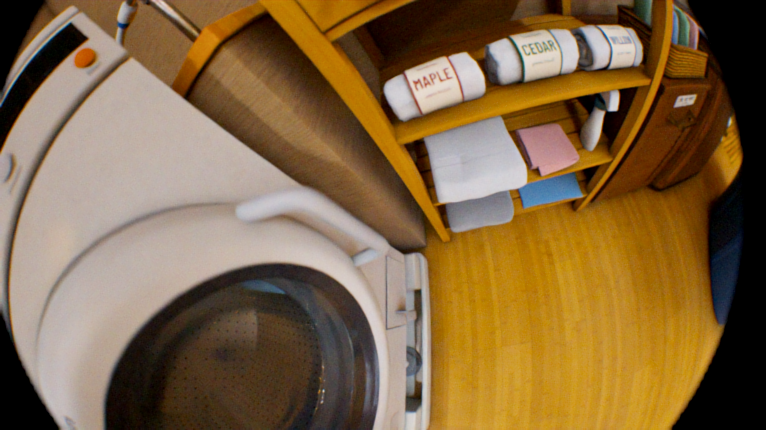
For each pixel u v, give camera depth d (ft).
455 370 1.581
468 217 1.661
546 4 0.761
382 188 1.492
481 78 0.687
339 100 1.198
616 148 0.767
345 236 1.178
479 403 1.273
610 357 0.741
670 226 0.681
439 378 1.611
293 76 0.824
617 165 0.891
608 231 1.265
